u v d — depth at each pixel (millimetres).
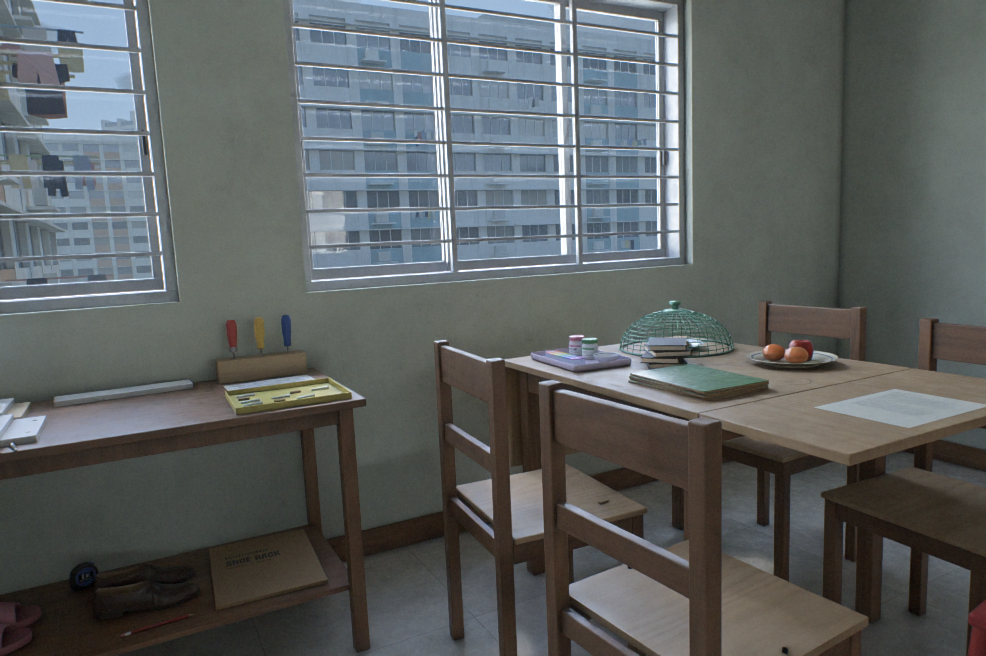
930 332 1888
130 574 1969
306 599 1878
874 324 3538
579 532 1239
